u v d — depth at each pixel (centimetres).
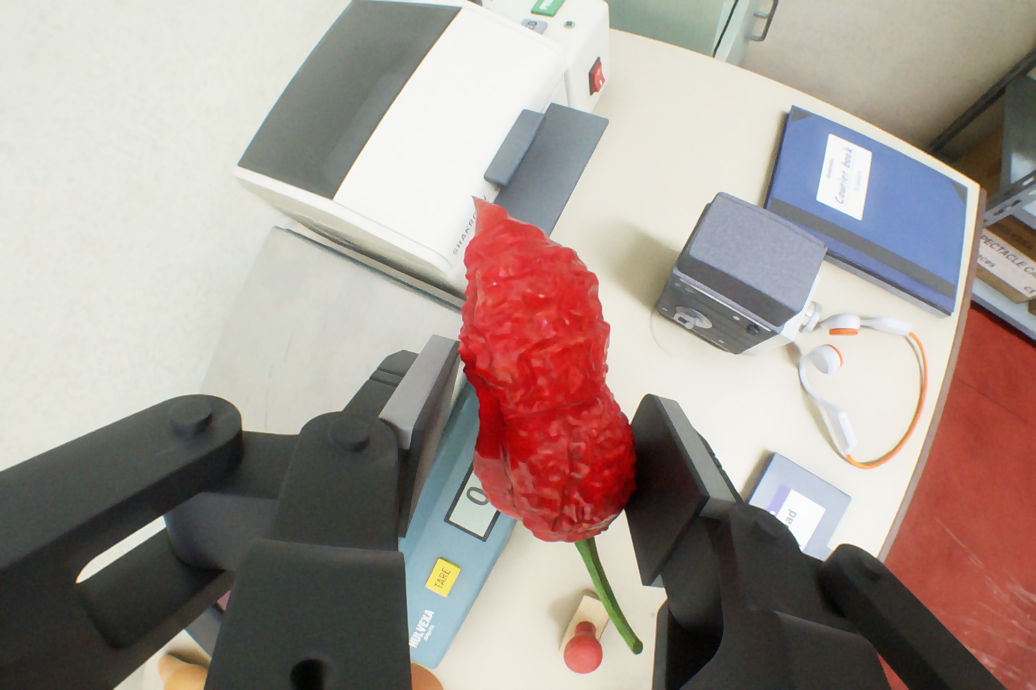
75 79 18.4
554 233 37.7
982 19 57.3
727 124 36.2
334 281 33.3
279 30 30.7
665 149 36.9
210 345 40.9
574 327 6.6
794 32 92.1
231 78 29.4
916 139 98.2
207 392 34.7
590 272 7.2
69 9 15.9
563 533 7.5
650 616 31.7
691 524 6.1
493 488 8.0
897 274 29.9
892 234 30.4
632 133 37.8
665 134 37.1
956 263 28.8
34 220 19.9
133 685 41.1
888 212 30.6
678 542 6.3
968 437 92.6
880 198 30.9
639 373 34.8
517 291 6.4
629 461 7.7
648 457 8.2
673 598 5.9
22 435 23.3
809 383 31.9
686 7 36.2
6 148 16.4
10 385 21.6
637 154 37.4
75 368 26.7
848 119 33.9
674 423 7.9
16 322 20.9
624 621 7.1
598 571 8.1
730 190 35.3
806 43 93.2
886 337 30.9
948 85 76.5
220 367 34.7
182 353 37.6
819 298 32.6
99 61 19.2
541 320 6.5
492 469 7.9
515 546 34.6
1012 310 84.6
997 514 86.9
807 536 28.9
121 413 32.5
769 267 20.8
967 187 29.2
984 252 79.5
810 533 28.8
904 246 30.0
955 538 89.3
